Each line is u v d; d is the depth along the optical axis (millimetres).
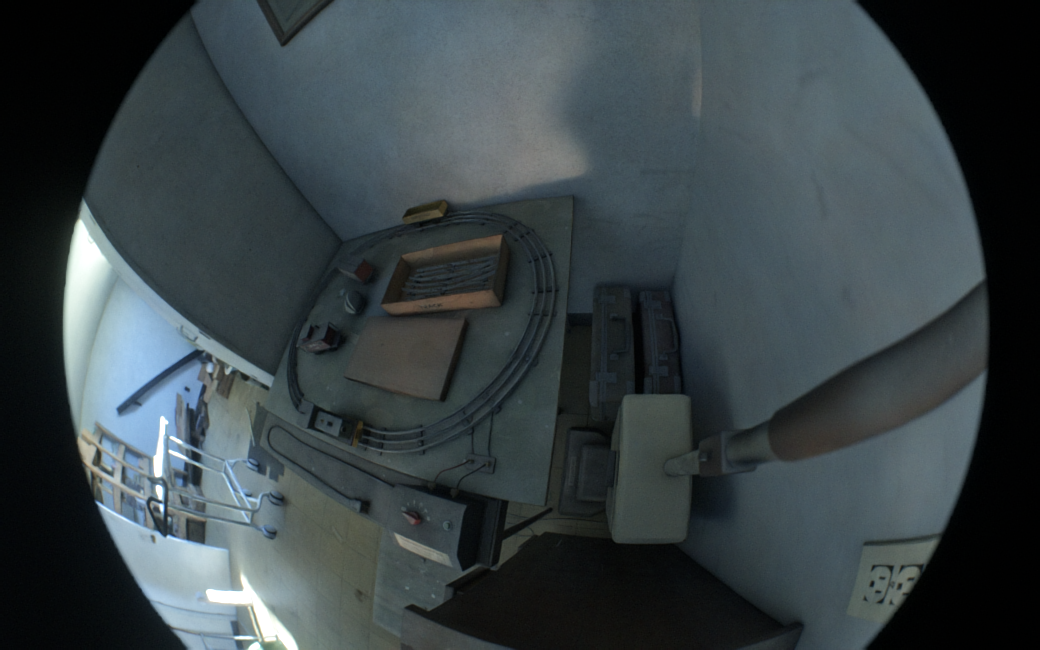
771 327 305
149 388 1209
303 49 298
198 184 336
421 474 424
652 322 892
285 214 698
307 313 776
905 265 62
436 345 533
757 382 341
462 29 344
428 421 473
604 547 606
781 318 278
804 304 223
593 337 905
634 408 427
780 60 122
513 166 660
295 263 773
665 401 417
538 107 507
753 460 130
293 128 511
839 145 104
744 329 396
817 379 194
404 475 441
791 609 93
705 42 265
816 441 70
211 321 463
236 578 805
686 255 743
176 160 221
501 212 738
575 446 983
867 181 84
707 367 585
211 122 289
